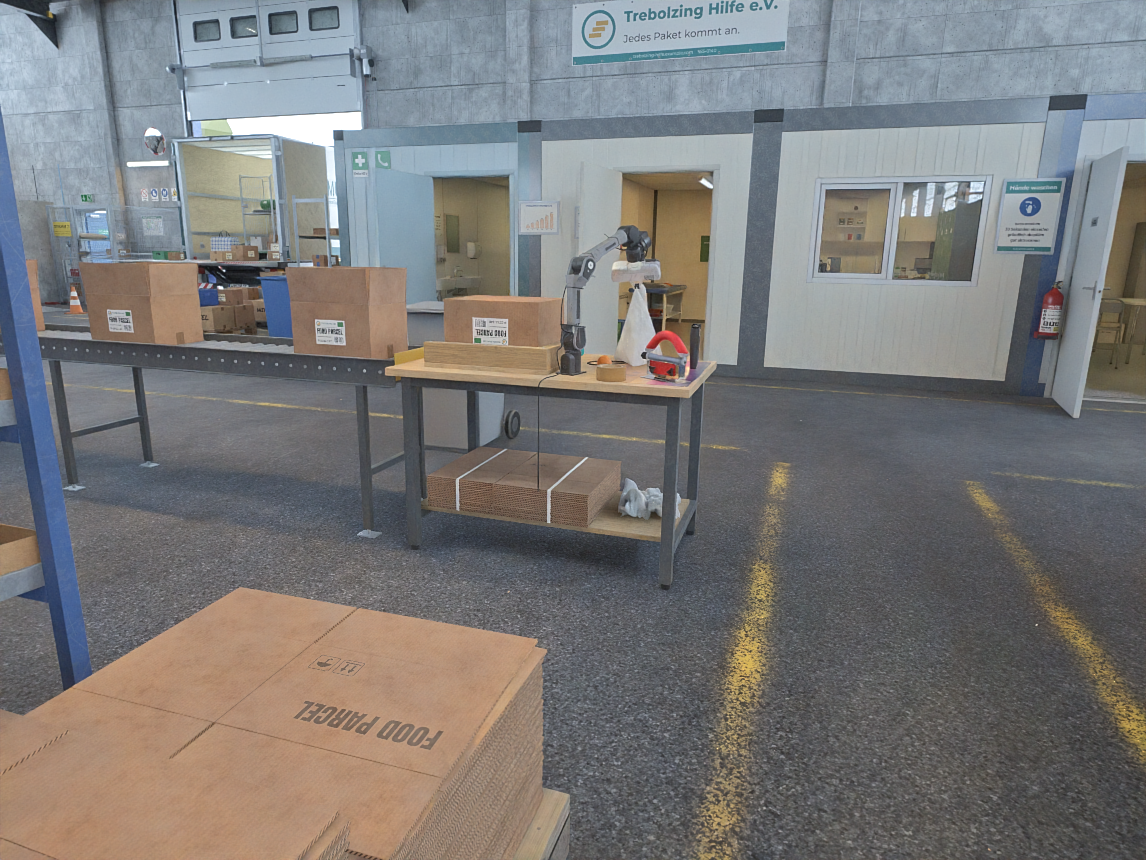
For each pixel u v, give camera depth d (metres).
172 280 3.497
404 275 3.251
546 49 13.350
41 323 4.064
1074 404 5.733
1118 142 6.033
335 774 1.025
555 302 2.867
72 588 1.659
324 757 1.059
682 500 3.120
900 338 6.896
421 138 7.998
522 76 13.443
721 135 7.011
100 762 0.849
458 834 1.077
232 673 1.265
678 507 3.033
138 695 1.199
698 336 2.844
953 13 11.243
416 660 1.314
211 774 0.832
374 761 1.053
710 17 12.341
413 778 1.020
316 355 3.057
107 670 1.269
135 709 1.164
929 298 6.744
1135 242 10.892
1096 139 6.076
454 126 7.845
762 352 7.328
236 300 10.344
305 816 0.773
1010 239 6.416
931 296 6.735
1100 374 7.972
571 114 13.466
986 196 6.423
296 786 1.001
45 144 17.703
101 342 3.466
